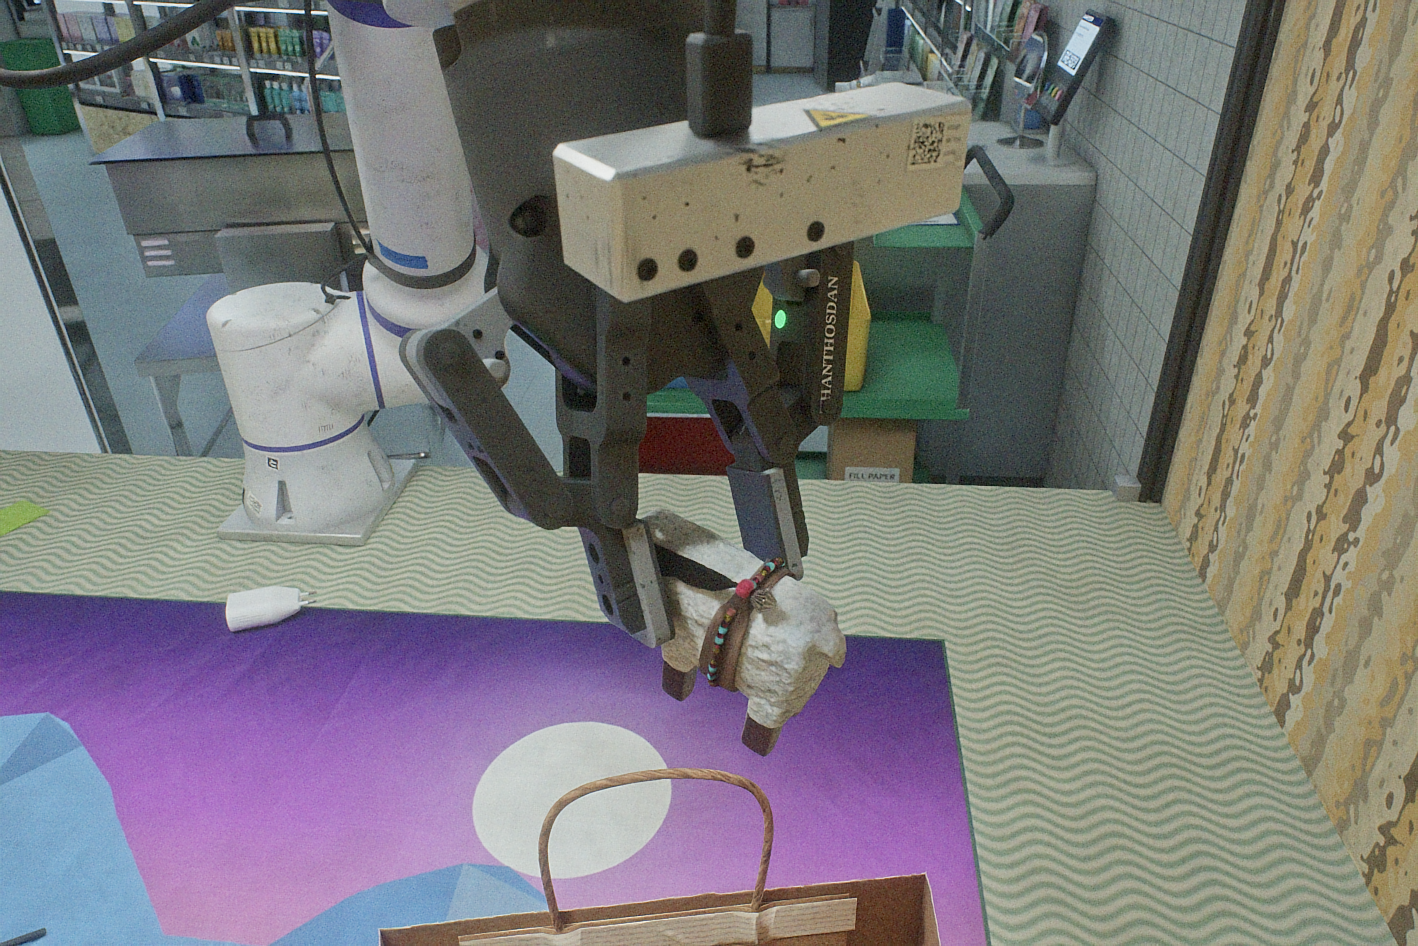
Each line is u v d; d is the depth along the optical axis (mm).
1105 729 995
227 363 1219
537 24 222
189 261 2442
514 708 1036
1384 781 815
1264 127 1078
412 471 1454
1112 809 909
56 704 1055
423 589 1219
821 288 292
